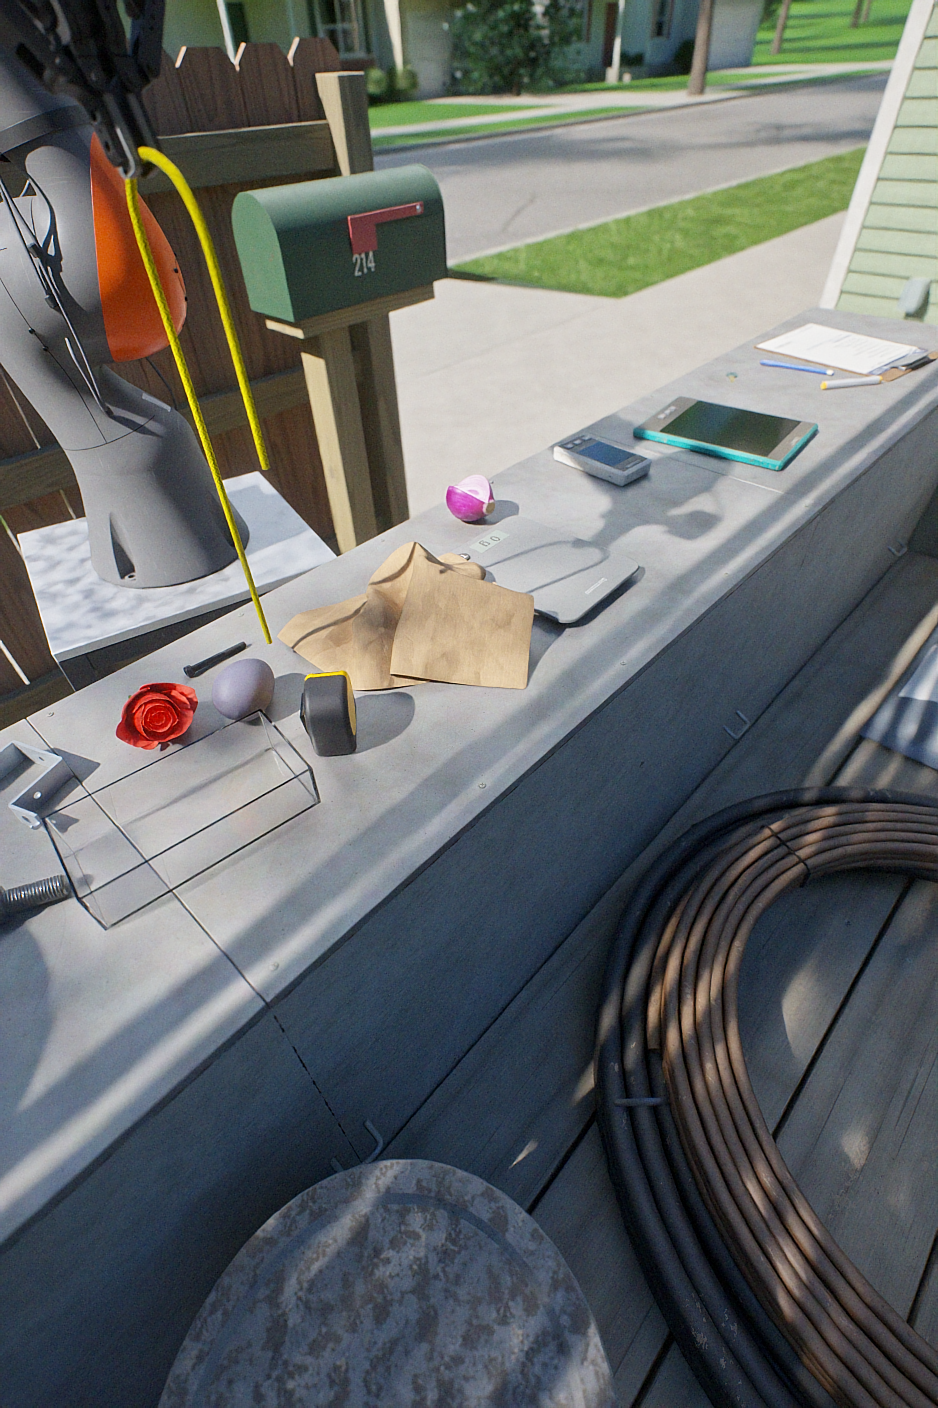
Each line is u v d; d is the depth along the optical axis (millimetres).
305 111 1647
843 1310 654
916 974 1019
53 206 735
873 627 1619
